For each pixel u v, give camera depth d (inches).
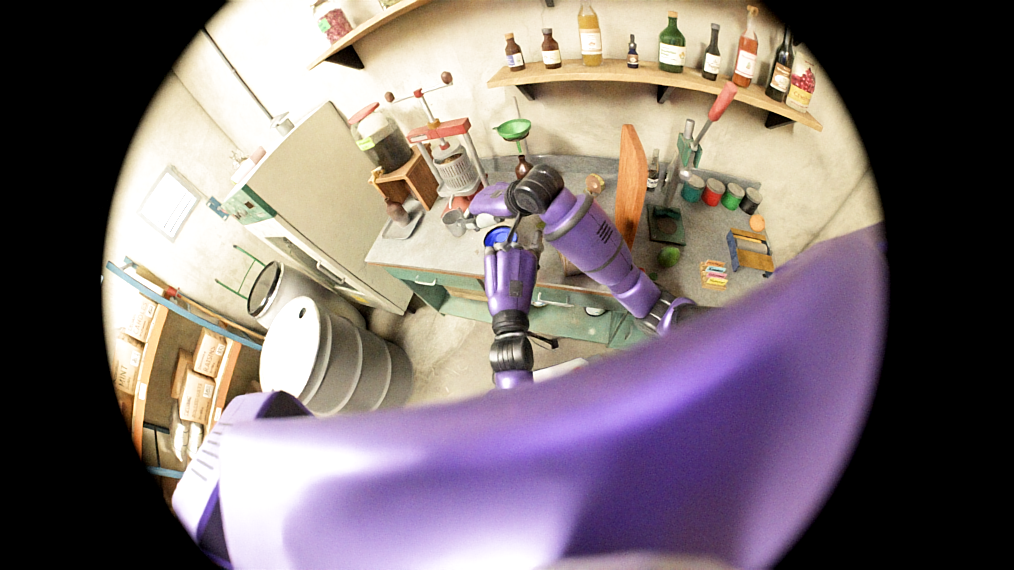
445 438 2.30
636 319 23.20
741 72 12.13
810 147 14.44
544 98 29.88
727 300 23.62
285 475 2.30
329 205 42.69
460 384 62.36
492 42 23.41
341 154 42.07
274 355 41.39
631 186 20.90
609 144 33.46
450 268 37.34
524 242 35.90
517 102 31.66
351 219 48.73
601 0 14.65
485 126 37.20
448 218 39.43
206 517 2.14
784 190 23.11
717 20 10.26
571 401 2.21
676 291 26.42
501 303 23.03
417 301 78.55
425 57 26.69
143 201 21.90
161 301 24.80
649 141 30.09
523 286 23.80
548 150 38.48
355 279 52.70
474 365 63.86
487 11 19.23
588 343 58.60
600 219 18.43
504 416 2.34
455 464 2.08
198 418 32.32
